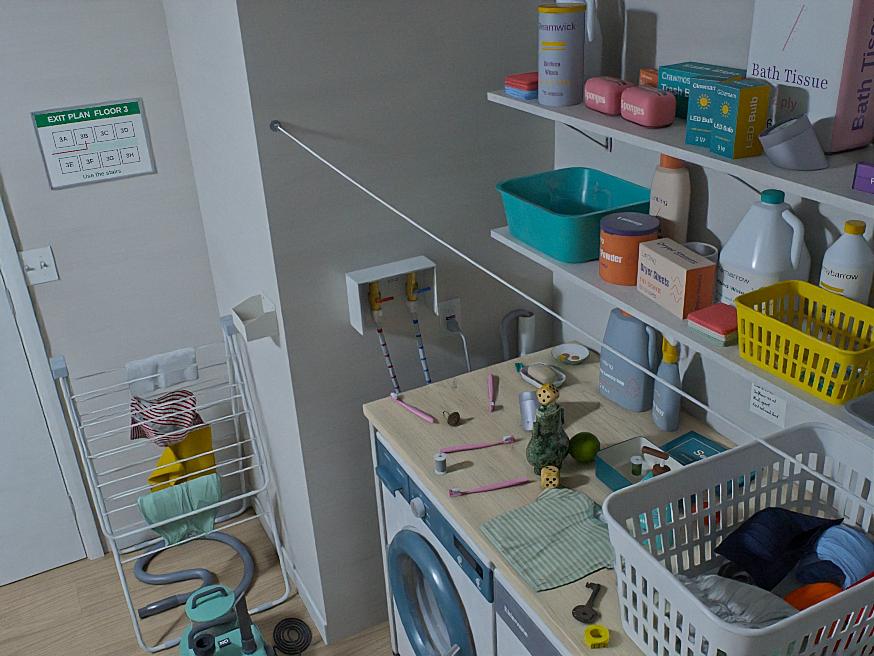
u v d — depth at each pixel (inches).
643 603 56.42
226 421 126.96
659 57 76.99
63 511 120.23
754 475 75.31
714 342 64.36
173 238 112.88
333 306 89.73
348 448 97.67
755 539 61.05
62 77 99.62
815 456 72.20
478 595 76.02
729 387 79.56
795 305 66.71
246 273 97.44
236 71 79.43
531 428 83.05
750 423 78.25
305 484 97.32
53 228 105.43
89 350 113.29
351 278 87.52
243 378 107.85
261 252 88.40
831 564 64.22
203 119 97.49
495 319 100.59
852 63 54.68
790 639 49.25
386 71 82.63
